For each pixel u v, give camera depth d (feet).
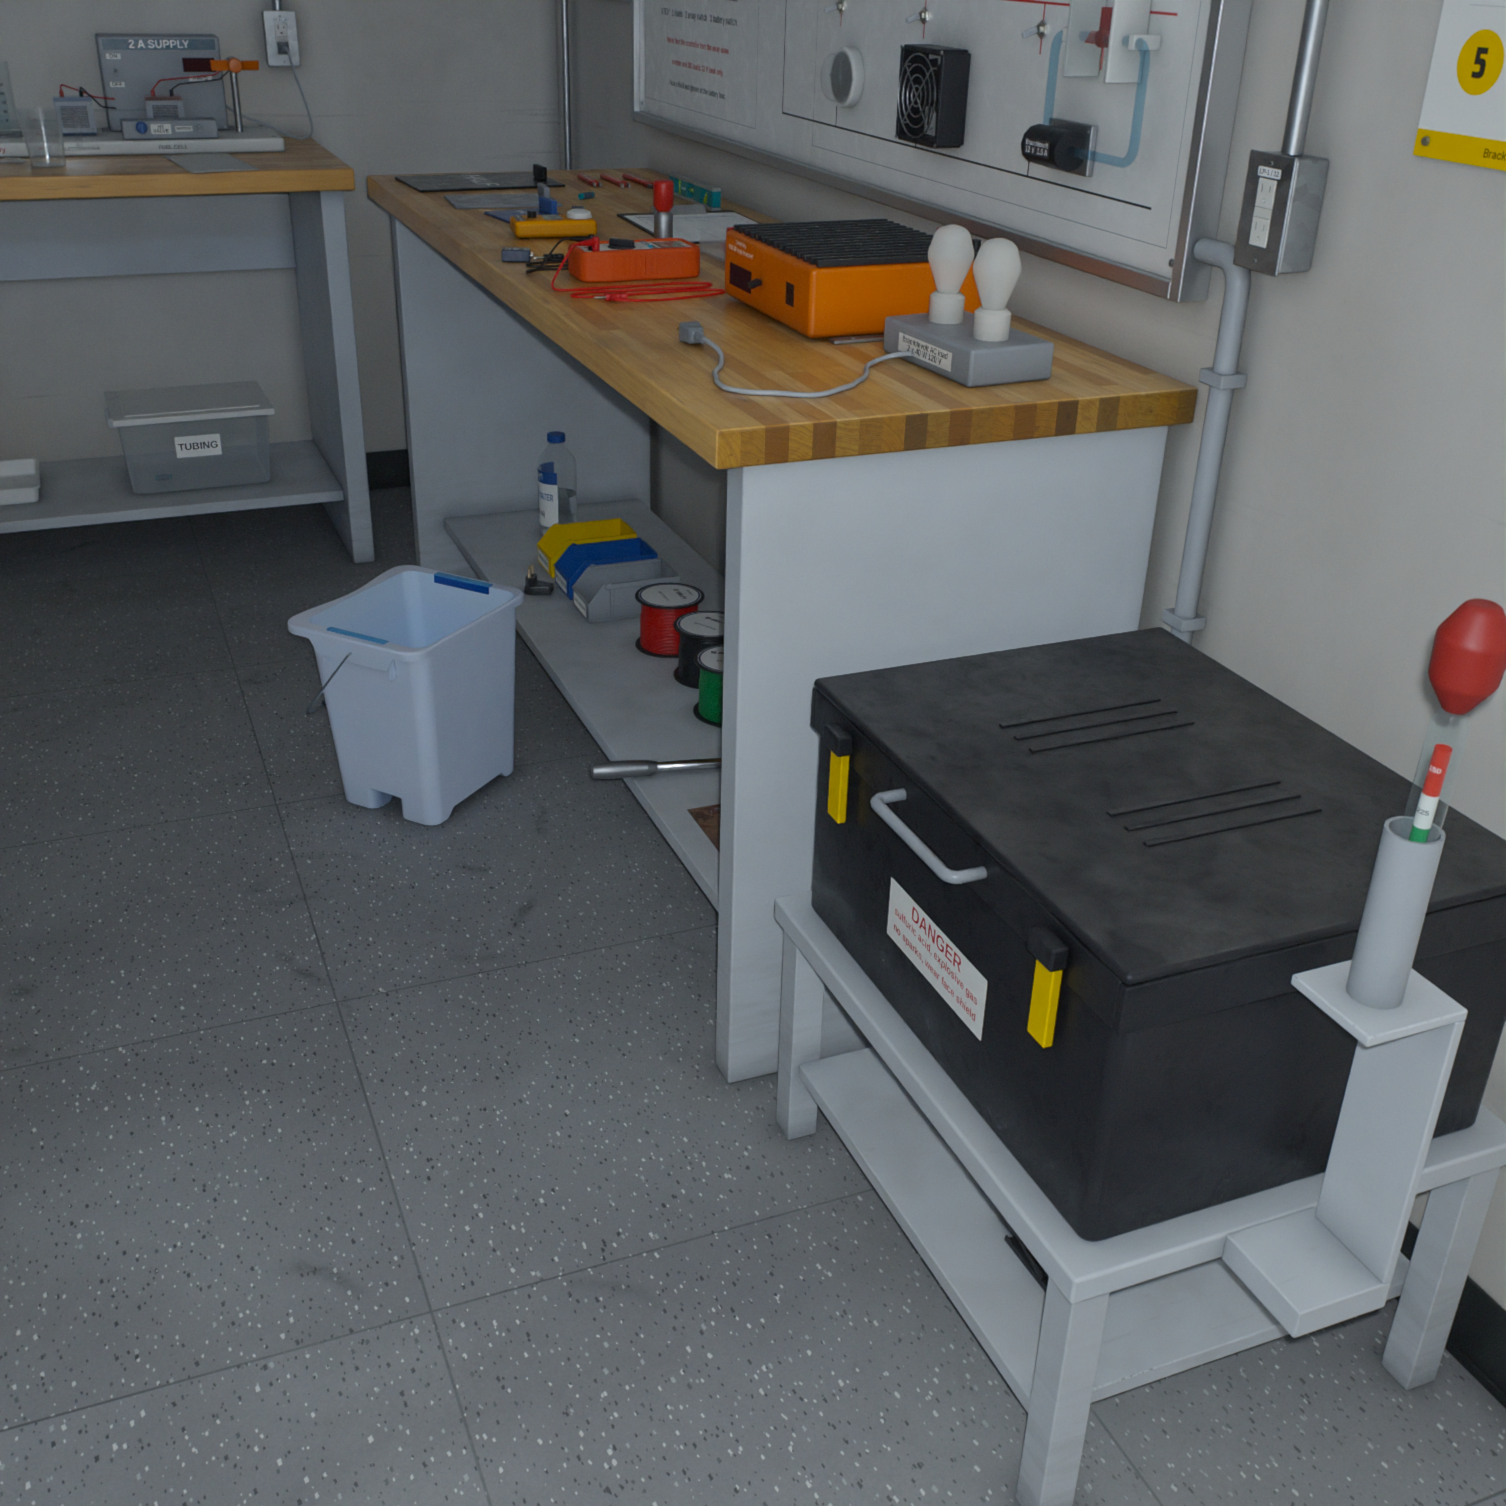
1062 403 6.061
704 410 5.792
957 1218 5.765
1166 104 6.047
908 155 7.910
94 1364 5.574
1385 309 5.328
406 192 10.265
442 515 11.946
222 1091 6.886
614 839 8.874
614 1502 5.139
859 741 5.531
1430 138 5.028
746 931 6.674
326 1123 6.720
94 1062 7.037
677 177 10.318
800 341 6.809
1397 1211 4.456
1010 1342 5.262
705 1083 7.017
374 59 12.735
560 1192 6.390
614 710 9.093
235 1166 6.475
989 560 6.328
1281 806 5.042
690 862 7.666
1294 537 5.906
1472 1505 5.211
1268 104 5.686
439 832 8.893
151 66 11.793
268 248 12.888
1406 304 5.241
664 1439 5.358
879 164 8.199
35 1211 6.222
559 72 13.244
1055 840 4.815
